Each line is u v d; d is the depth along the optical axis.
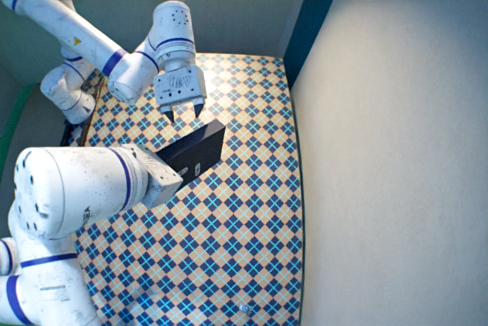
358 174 0.586
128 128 0.979
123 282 0.743
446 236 0.196
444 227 0.210
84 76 0.839
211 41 1.689
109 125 0.988
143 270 0.764
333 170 0.759
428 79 0.264
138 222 0.831
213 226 0.826
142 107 1.018
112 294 0.722
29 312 0.143
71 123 0.959
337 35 0.677
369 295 0.406
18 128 1.931
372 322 0.341
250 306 0.709
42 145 1.835
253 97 1.028
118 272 0.757
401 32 0.318
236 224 0.827
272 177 0.890
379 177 0.477
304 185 1.053
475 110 0.116
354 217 0.581
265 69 1.094
